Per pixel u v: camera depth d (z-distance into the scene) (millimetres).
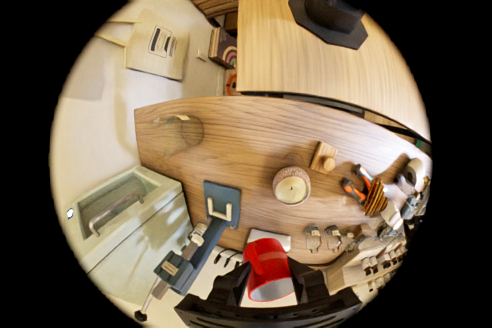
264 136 236
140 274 151
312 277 59
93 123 198
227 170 290
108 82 205
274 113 215
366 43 84
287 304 215
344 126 175
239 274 94
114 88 241
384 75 96
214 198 318
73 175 130
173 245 306
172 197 305
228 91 1069
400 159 123
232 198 297
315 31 127
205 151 292
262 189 277
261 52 193
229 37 729
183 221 361
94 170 225
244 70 219
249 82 226
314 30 127
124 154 363
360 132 164
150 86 406
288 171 204
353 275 174
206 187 313
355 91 154
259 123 231
